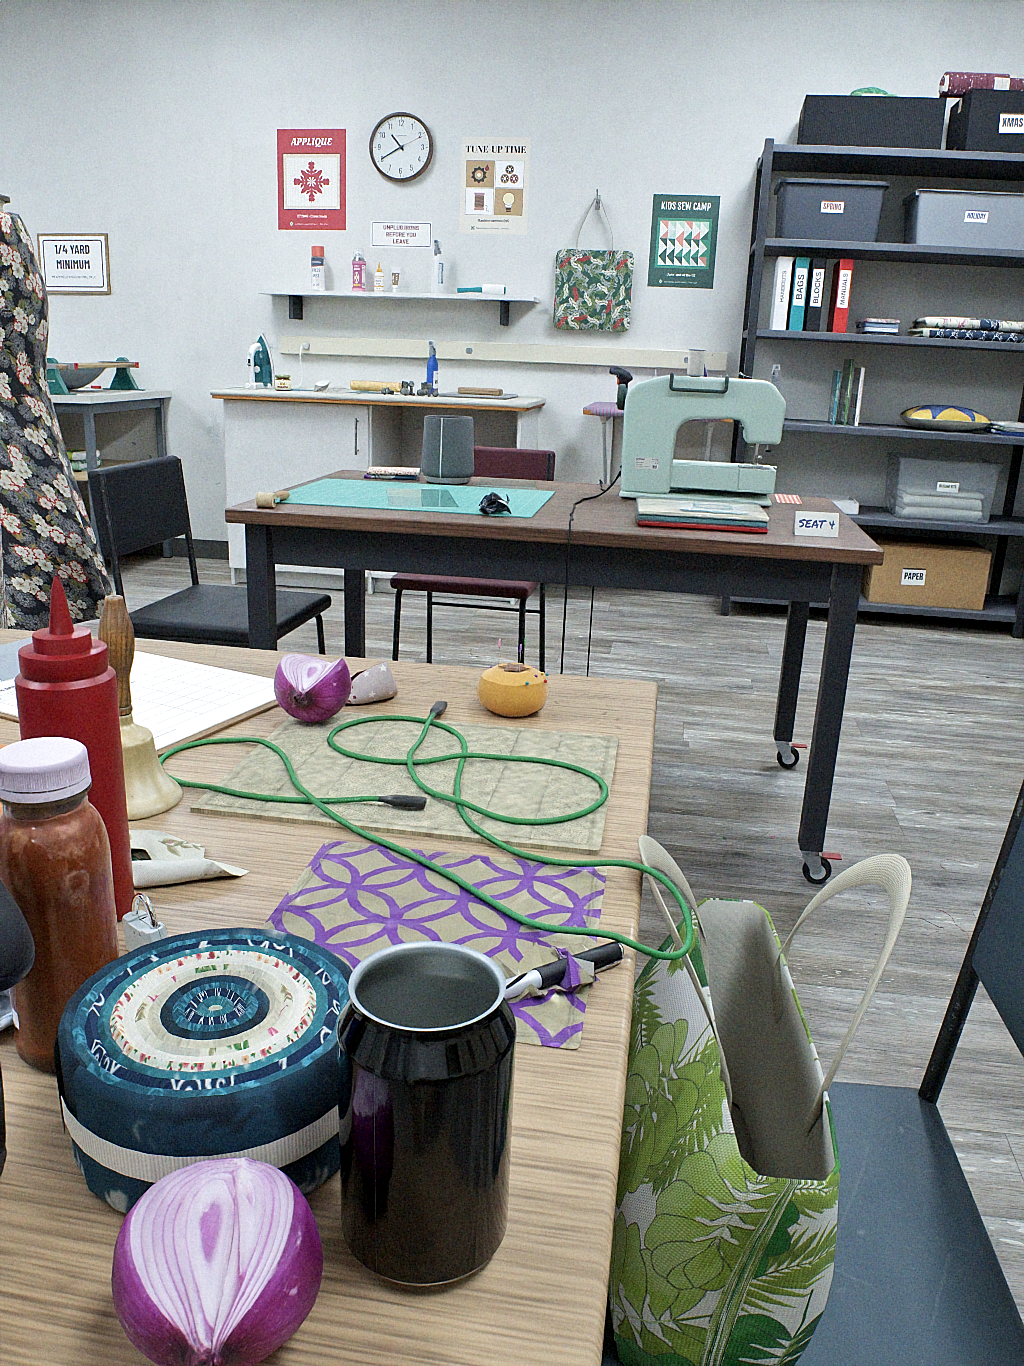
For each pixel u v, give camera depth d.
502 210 4.775
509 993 0.563
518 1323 0.375
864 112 4.069
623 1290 0.648
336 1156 0.437
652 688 1.117
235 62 4.756
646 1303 0.637
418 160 4.745
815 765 2.214
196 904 0.652
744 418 2.489
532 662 3.889
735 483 2.549
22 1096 0.477
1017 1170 1.483
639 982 0.889
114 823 0.608
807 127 4.125
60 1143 0.450
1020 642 4.475
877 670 3.967
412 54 4.632
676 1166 0.647
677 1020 0.773
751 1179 0.588
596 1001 0.571
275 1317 0.329
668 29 4.442
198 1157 0.396
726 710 3.443
